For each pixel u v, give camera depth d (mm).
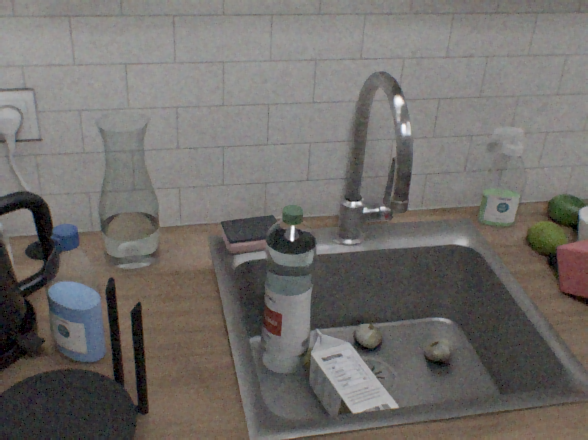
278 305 1155
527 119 1349
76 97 1149
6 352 988
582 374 1035
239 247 1229
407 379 1237
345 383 1122
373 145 1310
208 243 1266
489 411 965
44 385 916
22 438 847
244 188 1301
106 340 1043
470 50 1250
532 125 1359
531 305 1164
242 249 1233
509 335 1190
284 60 1189
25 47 1092
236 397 964
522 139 1371
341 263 1271
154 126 1202
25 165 1191
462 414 958
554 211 1366
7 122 1110
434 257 1308
